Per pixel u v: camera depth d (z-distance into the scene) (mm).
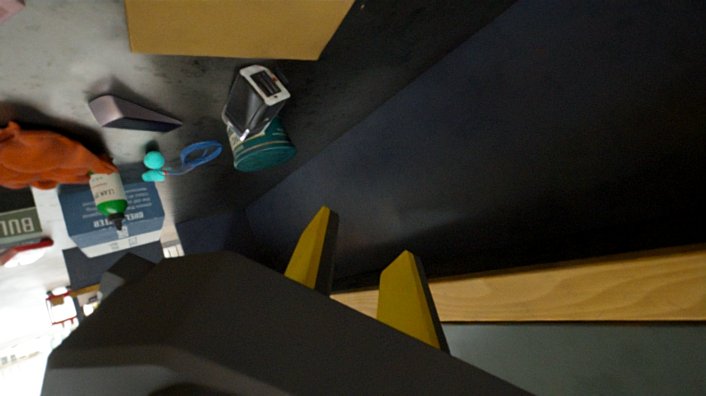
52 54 288
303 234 132
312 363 53
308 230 126
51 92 332
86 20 268
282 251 1181
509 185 539
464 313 307
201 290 53
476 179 580
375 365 60
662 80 385
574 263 236
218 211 1218
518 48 490
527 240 535
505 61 507
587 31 426
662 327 203
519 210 535
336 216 125
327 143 851
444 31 492
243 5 301
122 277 59
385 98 680
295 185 1028
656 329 205
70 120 387
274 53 388
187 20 296
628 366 220
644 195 417
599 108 433
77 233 574
